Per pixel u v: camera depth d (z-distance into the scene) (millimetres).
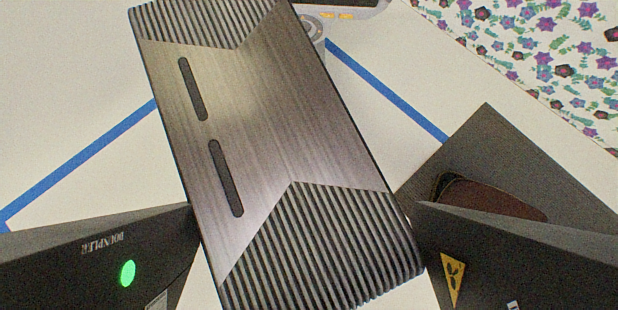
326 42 497
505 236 69
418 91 477
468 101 477
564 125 474
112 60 457
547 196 428
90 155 404
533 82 473
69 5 486
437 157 437
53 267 53
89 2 491
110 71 450
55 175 391
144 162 406
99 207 382
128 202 386
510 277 67
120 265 71
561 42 408
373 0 289
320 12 301
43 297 51
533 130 467
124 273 72
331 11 299
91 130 416
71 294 57
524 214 353
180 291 104
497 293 71
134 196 389
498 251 71
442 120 462
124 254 73
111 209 382
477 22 471
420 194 415
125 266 73
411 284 376
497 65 496
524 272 62
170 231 97
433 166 431
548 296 56
